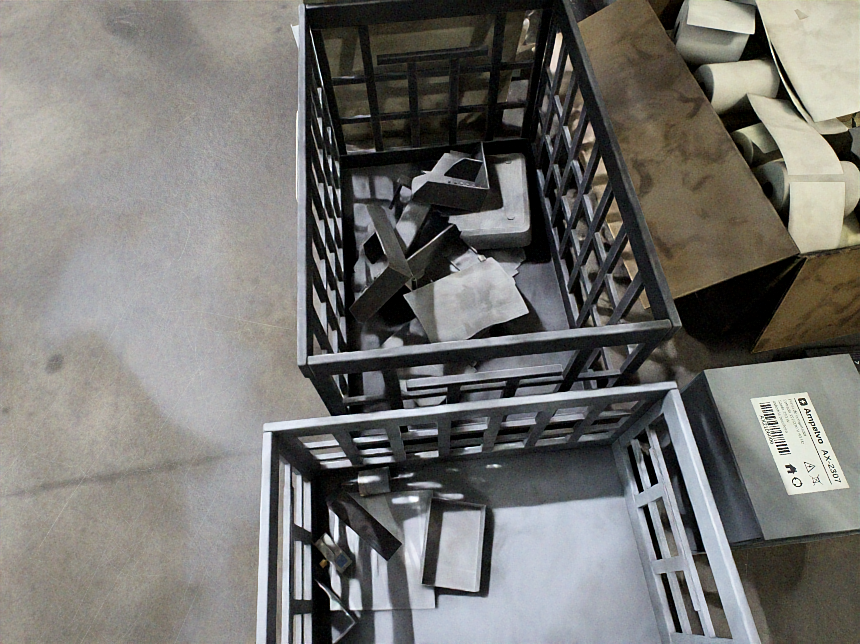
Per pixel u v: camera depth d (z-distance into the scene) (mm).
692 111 649
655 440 532
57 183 865
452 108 768
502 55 737
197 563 612
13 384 714
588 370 661
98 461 666
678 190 625
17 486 655
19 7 1069
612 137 521
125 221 828
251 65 977
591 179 594
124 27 1034
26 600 599
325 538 575
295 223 819
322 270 579
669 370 700
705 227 597
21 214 839
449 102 758
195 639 579
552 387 684
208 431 679
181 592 599
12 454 672
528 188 767
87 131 915
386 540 597
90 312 759
